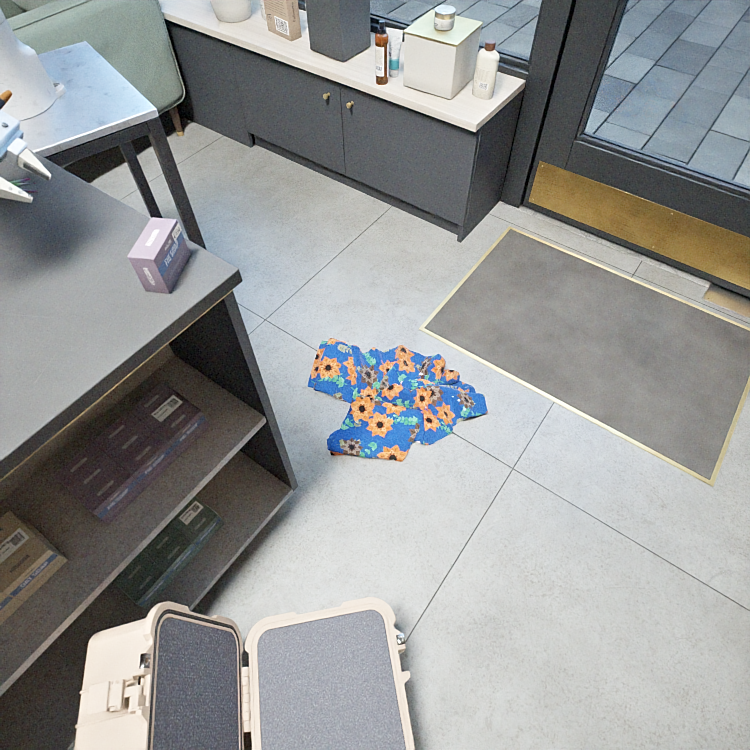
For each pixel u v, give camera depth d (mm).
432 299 1737
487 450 1414
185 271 681
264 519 1204
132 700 700
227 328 774
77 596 789
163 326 627
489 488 1351
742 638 1147
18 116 973
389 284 1778
